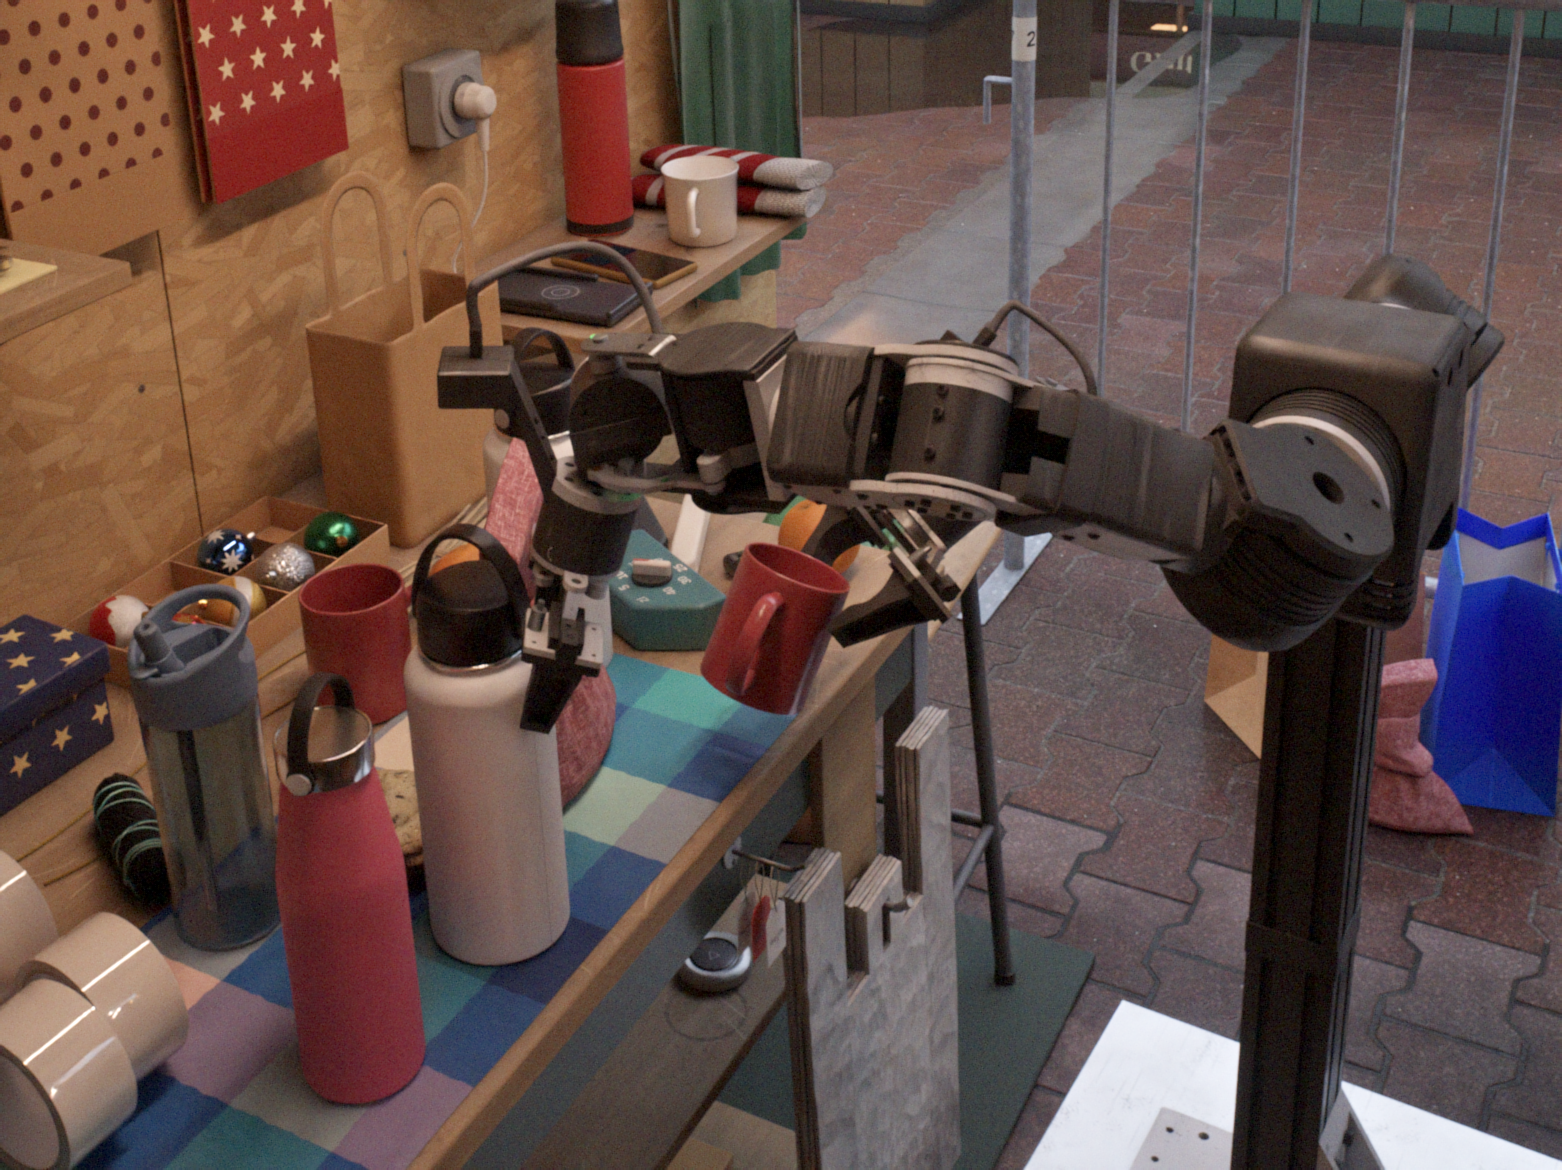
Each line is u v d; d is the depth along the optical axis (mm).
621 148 2091
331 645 1418
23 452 1537
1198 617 1050
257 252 1749
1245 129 5843
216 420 1732
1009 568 3367
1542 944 2426
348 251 1864
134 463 1648
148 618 1180
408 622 1457
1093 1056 1643
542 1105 1175
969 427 952
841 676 1478
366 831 1032
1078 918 2511
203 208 1679
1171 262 4793
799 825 2669
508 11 2045
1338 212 5089
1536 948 2419
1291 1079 1325
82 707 1406
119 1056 1034
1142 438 988
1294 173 2890
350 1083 1073
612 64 2056
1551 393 3963
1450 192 5195
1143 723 2919
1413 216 5029
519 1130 1155
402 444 1669
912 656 1644
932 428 955
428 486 1713
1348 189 5260
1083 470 964
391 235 1920
